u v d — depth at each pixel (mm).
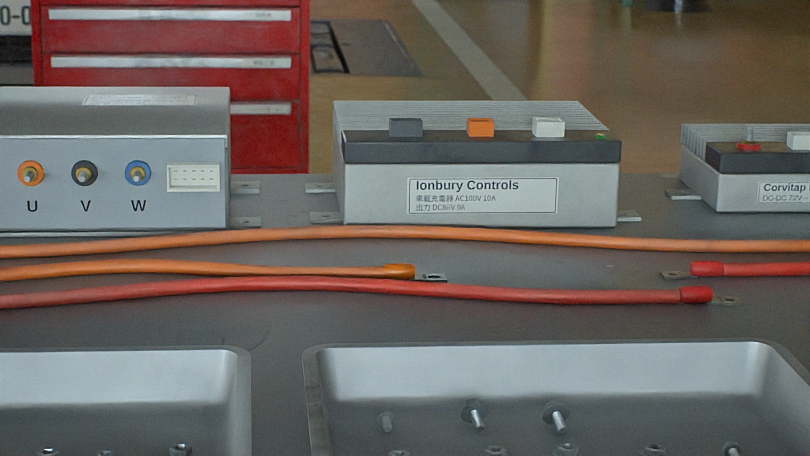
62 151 1166
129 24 3800
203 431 825
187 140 1173
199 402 852
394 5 8293
